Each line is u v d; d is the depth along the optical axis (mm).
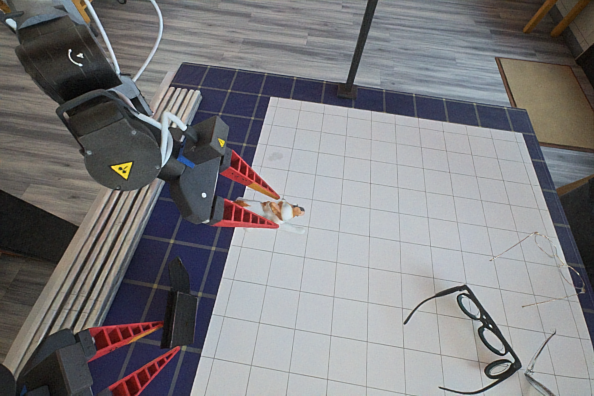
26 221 978
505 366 495
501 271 579
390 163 704
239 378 470
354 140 736
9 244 931
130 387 335
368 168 694
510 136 766
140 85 1845
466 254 594
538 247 608
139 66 1937
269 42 2127
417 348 503
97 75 237
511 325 528
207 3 2363
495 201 662
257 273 558
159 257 567
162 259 565
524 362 499
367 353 496
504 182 690
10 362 472
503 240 613
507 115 808
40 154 1545
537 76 2034
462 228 624
